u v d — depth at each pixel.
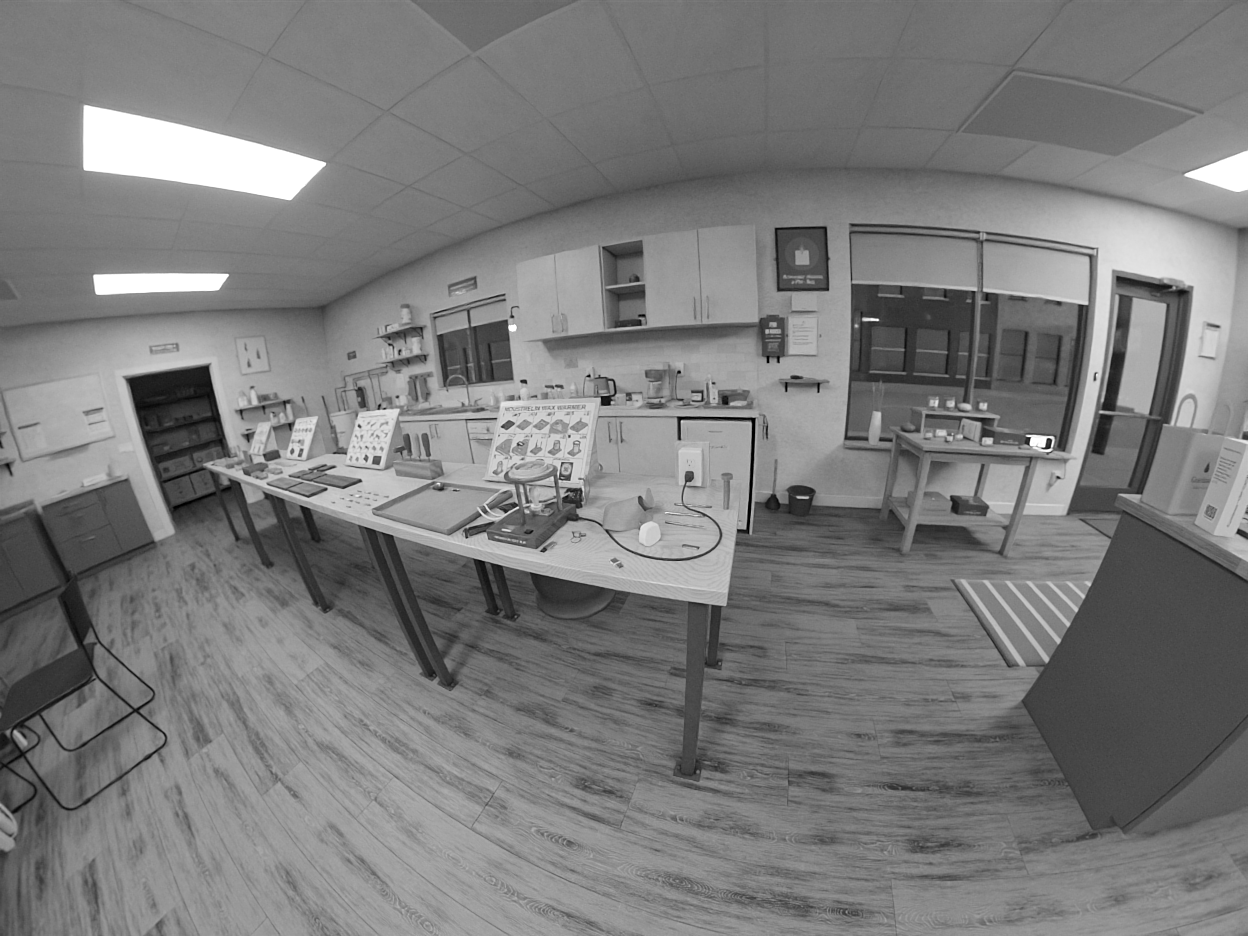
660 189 2.391
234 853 0.438
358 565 2.164
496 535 0.814
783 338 2.437
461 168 1.808
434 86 1.047
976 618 1.287
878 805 0.688
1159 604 0.403
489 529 0.824
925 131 1.296
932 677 1.066
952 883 0.422
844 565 1.925
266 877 0.421
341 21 0.576
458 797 0.812
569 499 1.010
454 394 3.722
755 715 1.095
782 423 2.681
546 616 1.722
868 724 0.960
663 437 2.407
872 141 1.525
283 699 1.033
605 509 0.905
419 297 3.504
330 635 1.467
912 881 0.466
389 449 1.545
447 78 1.020
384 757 0.902
